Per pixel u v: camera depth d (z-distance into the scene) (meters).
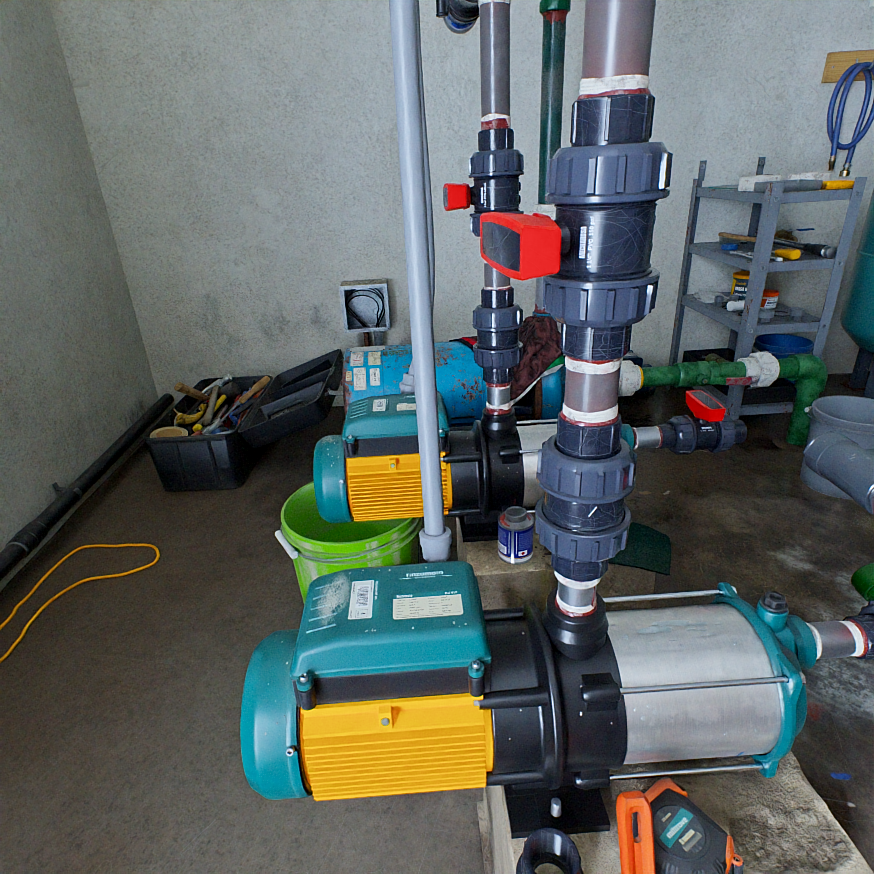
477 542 1.027
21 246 1.661
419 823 0.919
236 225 2.193
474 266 2.301
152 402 2.409
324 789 0.553
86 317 1.965
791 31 2.019
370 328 2.282
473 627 0.516
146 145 2.066
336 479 0.985
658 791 0.574
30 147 1.734
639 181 0.373
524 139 2.117
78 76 1.970
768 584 1.377
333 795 0.561
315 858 0.881
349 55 1.981
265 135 2.070
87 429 1.926
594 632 0.552
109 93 1.994
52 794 0.995
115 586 1.491
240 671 1.216
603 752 0.550
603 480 0.464
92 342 1.991
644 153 0.367
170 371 2.422
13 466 1.567
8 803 0.986
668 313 2.423
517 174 0.852
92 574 1.541
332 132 2.077
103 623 1.369
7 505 1.535
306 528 1.301
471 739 0.537
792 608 1.303
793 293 2.414
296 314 2.347
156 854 0.899
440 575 0.581
